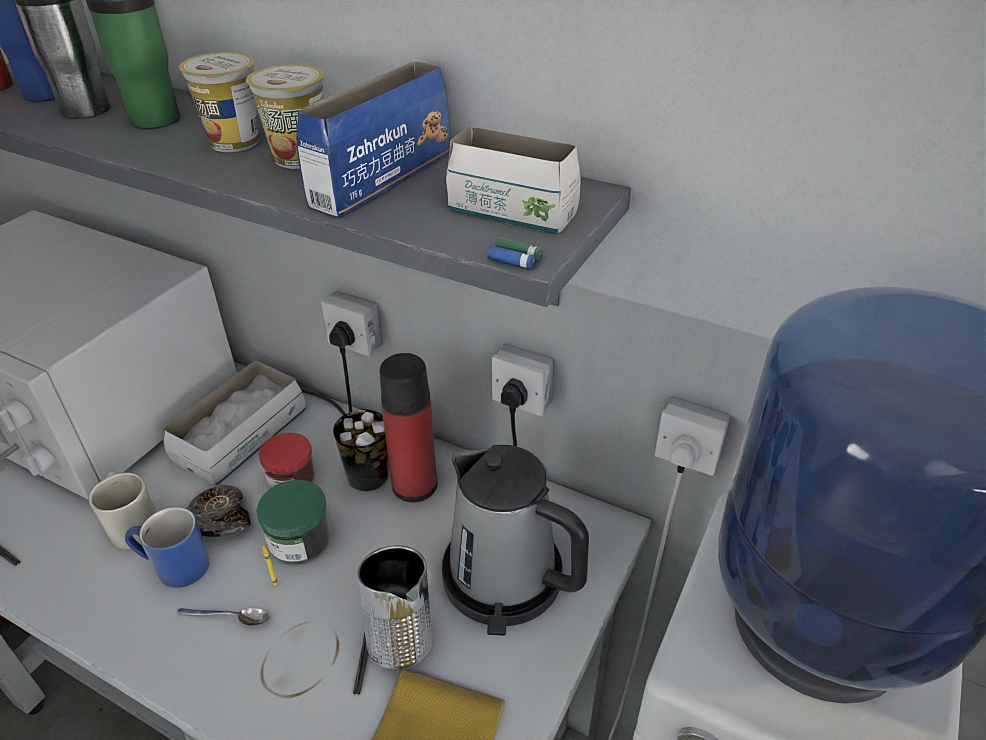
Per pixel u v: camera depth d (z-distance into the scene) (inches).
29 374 43.96
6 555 46.86
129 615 43.75
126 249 54.66
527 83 36.08
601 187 36.55
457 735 38.13
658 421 44.15
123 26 38.79
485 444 52.81
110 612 43.91
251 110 39.18
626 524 48.67
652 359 41.82
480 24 35.52
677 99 33.18
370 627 39.51
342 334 49.52
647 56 32.75
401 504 50.03
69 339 46.41
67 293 50.30
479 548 40.53
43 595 44.80
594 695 58.62
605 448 47.46
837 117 30.58
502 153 32.12
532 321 44.38
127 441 51.08
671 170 35.15
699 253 36.86
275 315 55.83
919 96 28.84
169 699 39.89
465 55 36.78
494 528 39.39
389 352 52.08
